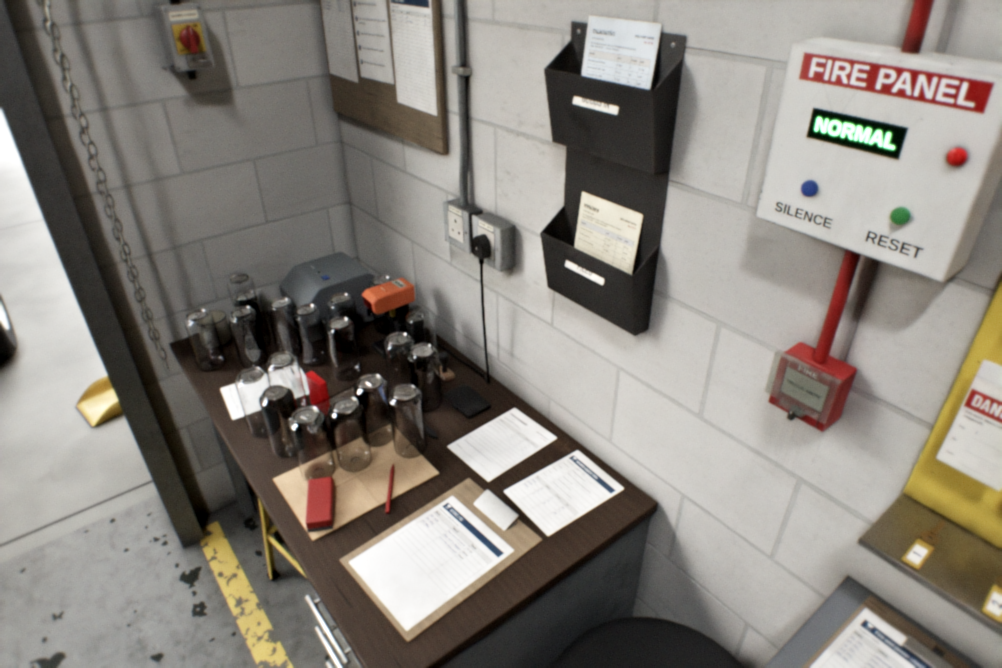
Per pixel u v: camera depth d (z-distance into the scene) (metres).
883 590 0.940
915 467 0.824
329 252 2.092
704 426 1.130
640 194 1.060
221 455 2.159
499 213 1.409
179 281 1.821
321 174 1.958
